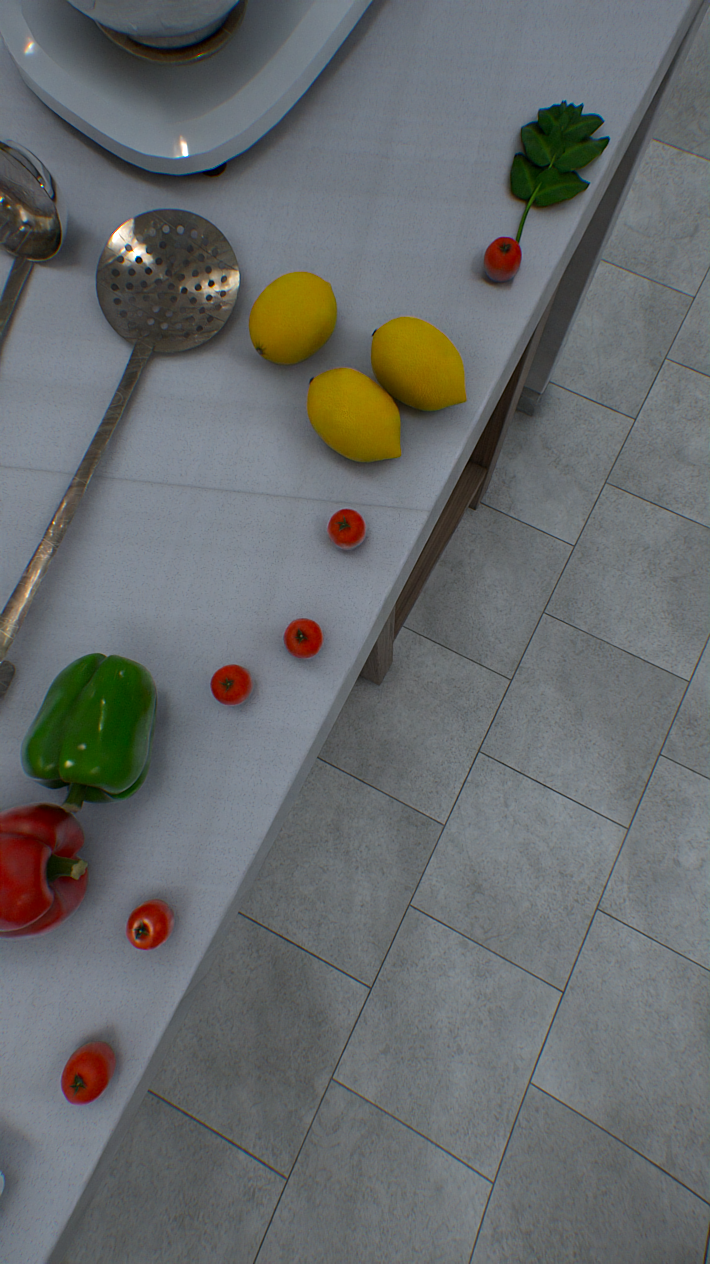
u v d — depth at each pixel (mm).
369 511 593
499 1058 1345
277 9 644
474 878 1407
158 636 574
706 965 1373
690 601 1514
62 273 640
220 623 575
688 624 1505
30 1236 496
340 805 1438
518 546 1544
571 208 648
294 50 641
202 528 592
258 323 574
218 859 539
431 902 1399
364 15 689
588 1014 1358
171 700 563
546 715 1469
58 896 490
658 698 1474
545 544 1544
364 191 654
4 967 526
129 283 638
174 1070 1348
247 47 638
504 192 652
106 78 633
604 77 673
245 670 548
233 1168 1317
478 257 639
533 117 666
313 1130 1326
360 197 653
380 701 1479
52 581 584
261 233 647
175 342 620
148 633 574
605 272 1674
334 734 1467
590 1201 1303
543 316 953
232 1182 1314
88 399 616
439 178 656
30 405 616
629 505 1559
